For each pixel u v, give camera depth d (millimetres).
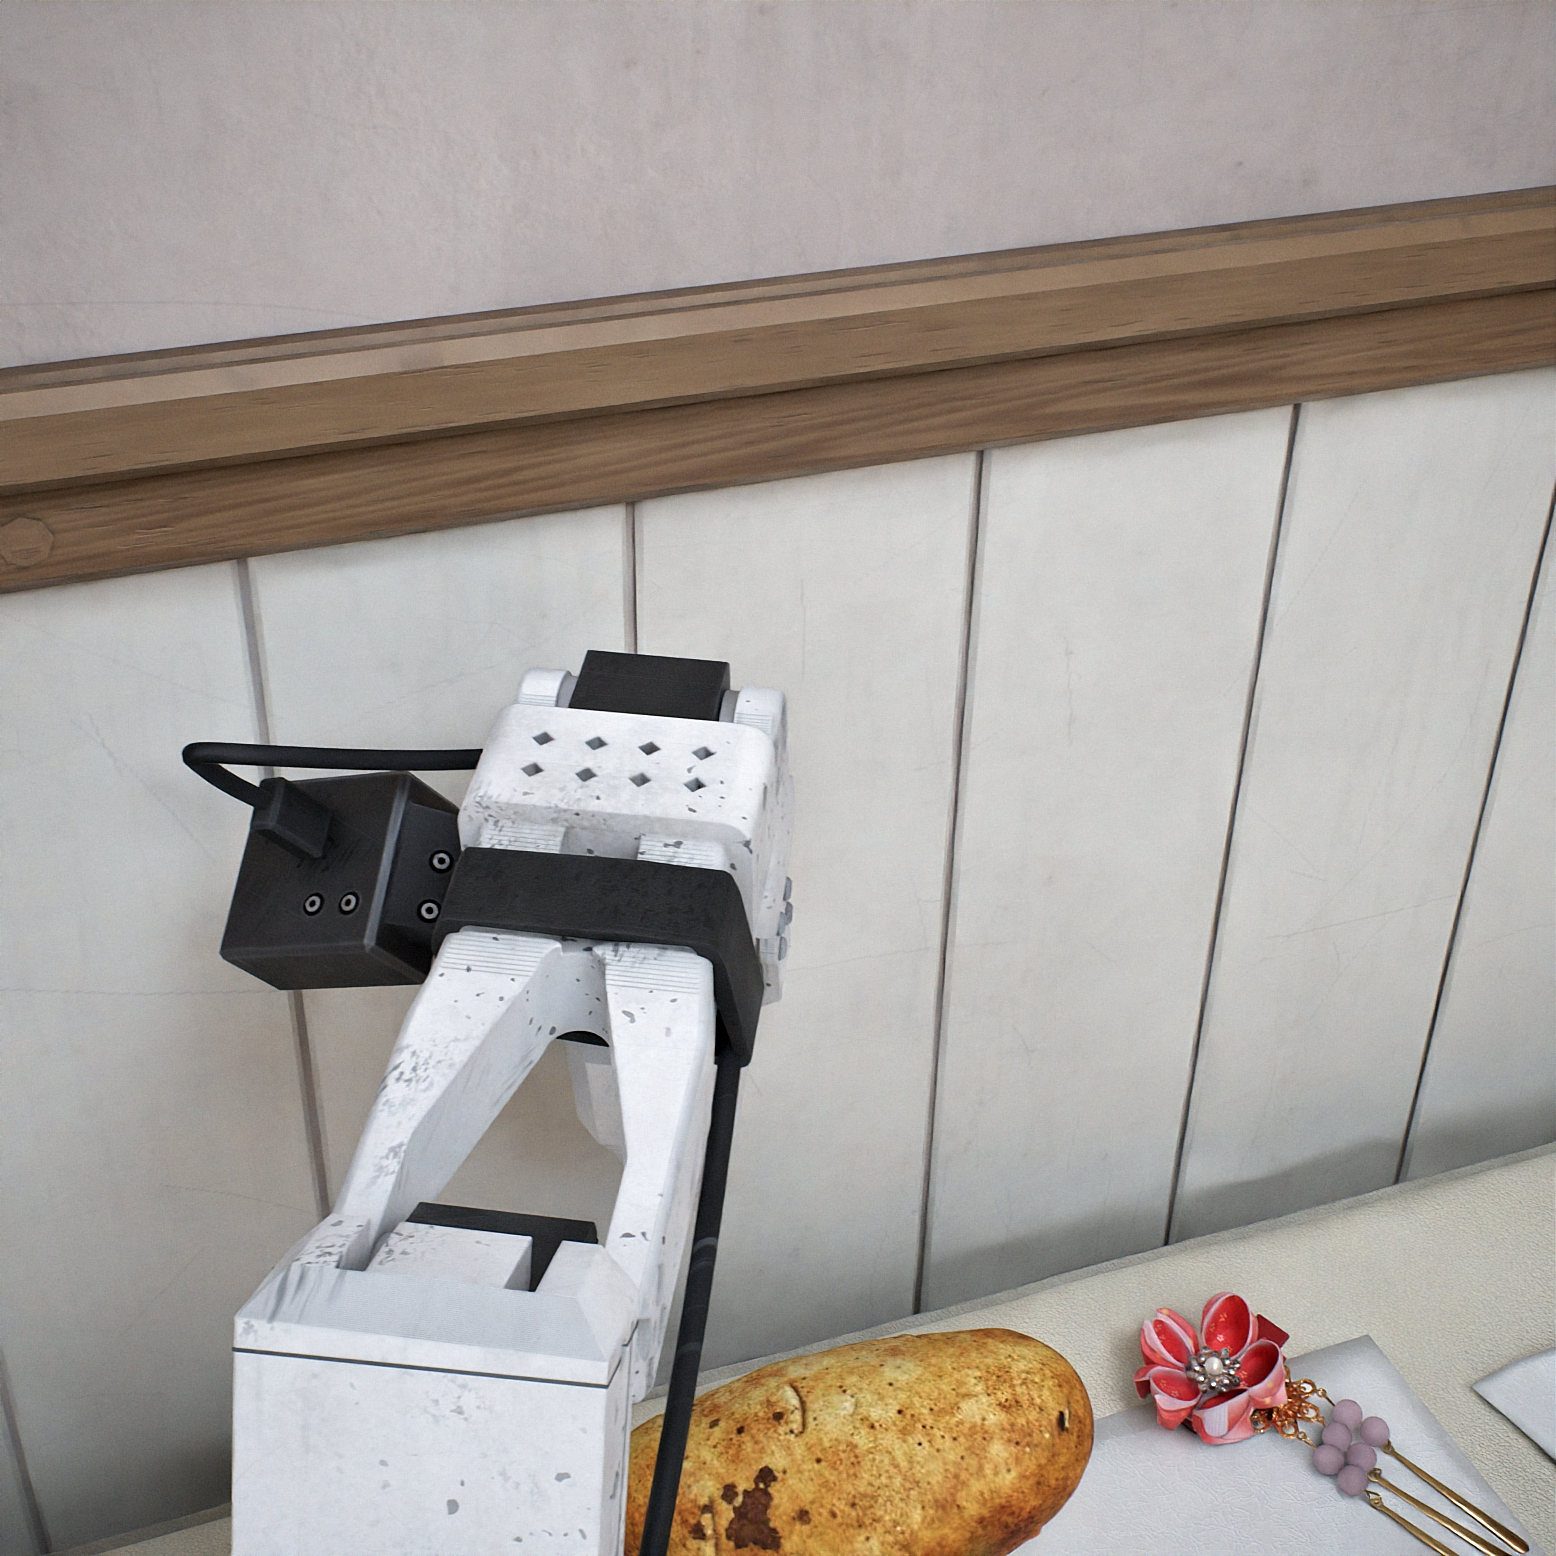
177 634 518
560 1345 299
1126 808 655
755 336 509
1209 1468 594
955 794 634
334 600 528
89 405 463
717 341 506
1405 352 589
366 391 483
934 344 527
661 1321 348
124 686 520
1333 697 661
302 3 458
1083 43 525
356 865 473
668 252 515
